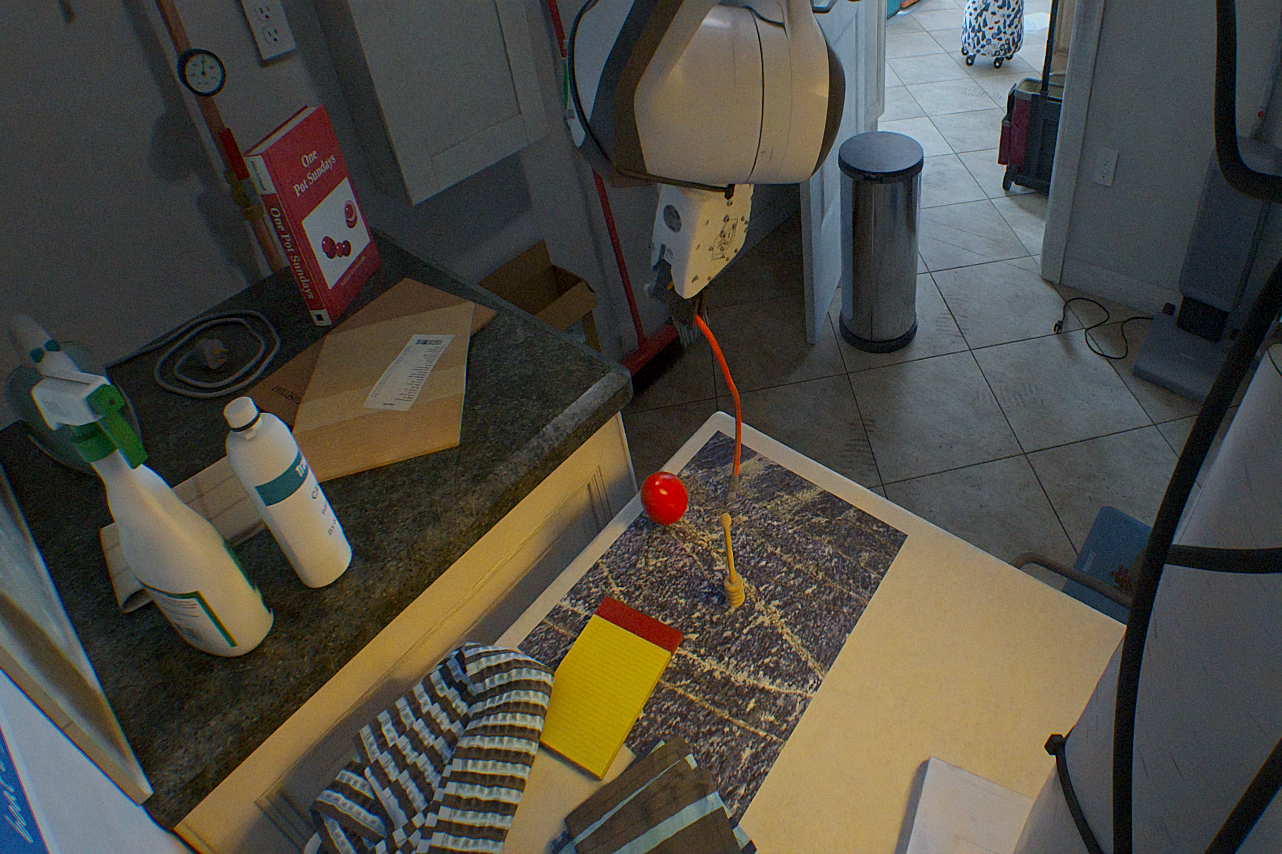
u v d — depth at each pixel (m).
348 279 1.067
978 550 0.803
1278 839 0.178
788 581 0.775
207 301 1.369
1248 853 0.182
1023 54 4.753
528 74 1.707
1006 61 4.654
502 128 1.684
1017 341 2.515
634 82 0.368
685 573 0.785
